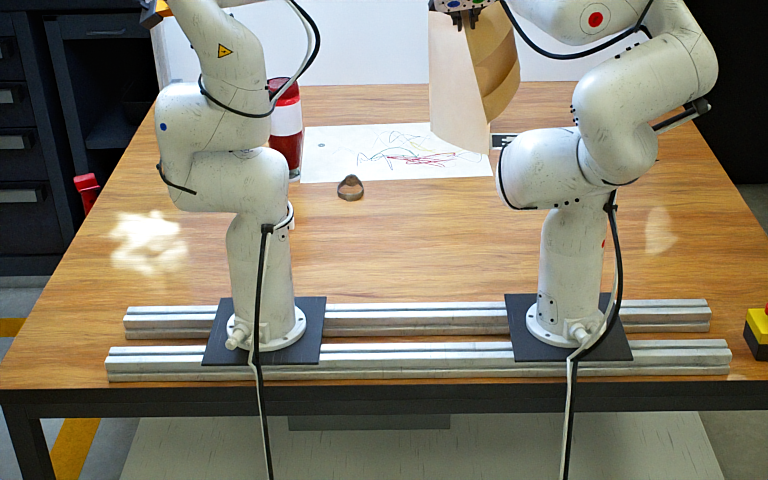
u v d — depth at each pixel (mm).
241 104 1254
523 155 1228
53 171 2972
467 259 1771
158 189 2044
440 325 1566
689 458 2117
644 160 1108
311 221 1909
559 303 1439
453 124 2168
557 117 2328
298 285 1708
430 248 1808
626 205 1937
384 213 1930
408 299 1662
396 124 2312
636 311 1546
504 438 2185
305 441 2191
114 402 1486
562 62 2508
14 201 2992
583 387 1463
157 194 2024
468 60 2067
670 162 2102
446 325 1565
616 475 2077
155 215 1944
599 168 1157
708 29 3413
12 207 3049
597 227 1373
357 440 2190
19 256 3136
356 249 1811
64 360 1533
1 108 2877
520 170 1235
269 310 1447
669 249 1786
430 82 2207
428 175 2072
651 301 1570
